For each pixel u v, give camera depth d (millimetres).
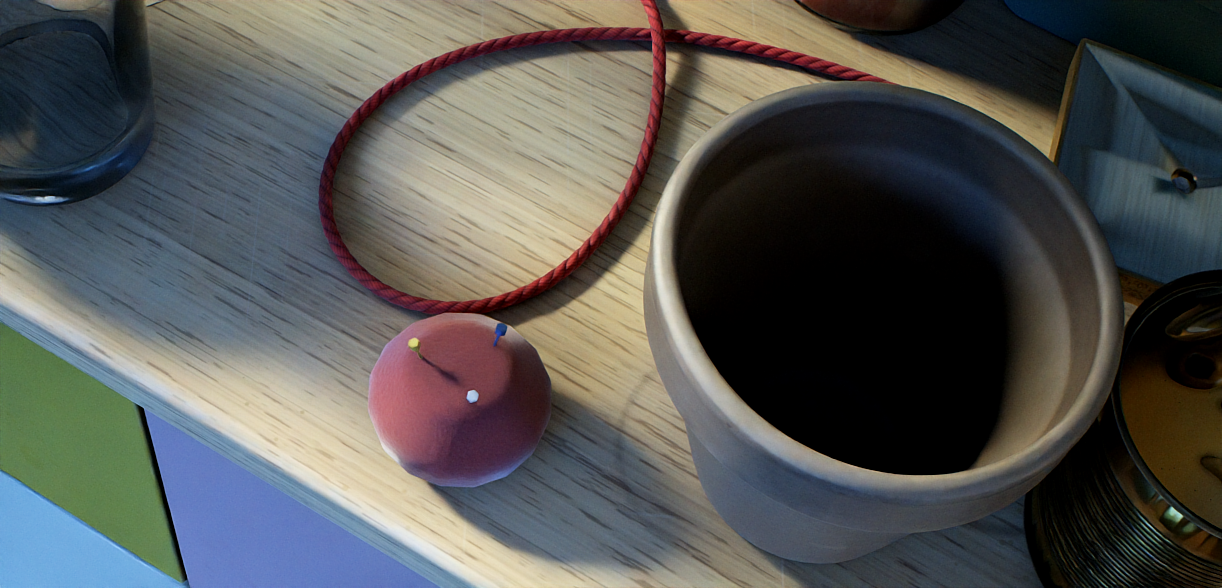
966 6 579
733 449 419
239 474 585
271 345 538
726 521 501
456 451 494
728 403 411
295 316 541
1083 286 430
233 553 653
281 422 527
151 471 636
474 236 550
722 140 440
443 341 498
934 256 473
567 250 546
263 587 664
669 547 506
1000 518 504
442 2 588
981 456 451
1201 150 498
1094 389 409
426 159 562
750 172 459
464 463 495
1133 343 453
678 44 577
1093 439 450
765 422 409
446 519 512
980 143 443
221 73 580
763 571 502
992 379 467
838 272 492
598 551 506
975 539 502
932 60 571
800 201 471
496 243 549
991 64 569
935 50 572
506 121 567
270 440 525
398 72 577
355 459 521
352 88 575
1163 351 451
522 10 585
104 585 797
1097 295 422
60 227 558
